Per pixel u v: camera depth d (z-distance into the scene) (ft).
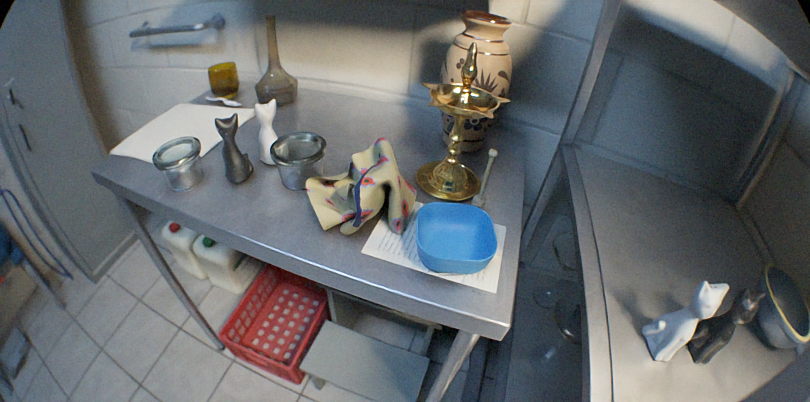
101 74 3.447
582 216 1.488
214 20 2.396
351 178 1.656
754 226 1.754
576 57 1.889
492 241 1.329
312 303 4.302
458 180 1.710
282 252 1.352
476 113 1.361
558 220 2.771
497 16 1.649
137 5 2.524
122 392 2.878
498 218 1.622
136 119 3.816
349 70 2.494
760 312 0.920
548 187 2.264
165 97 3.331
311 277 1.392
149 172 1.680
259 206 1.543
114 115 3.957
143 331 3.568
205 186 1.622
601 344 0.985
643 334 0.977
